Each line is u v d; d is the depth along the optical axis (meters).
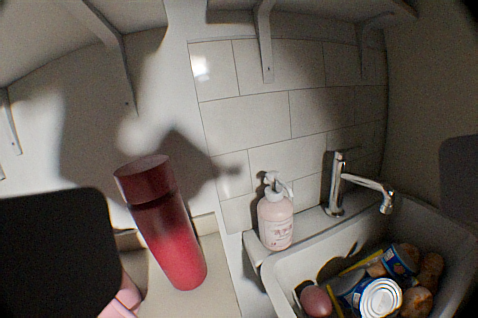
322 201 0.398
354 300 0.190
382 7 0.187
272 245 0.285
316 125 0.326
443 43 0.169
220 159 0.295
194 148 0.284
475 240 0.113
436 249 0.212
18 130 0.184
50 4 0.077
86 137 0.231
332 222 0.328
